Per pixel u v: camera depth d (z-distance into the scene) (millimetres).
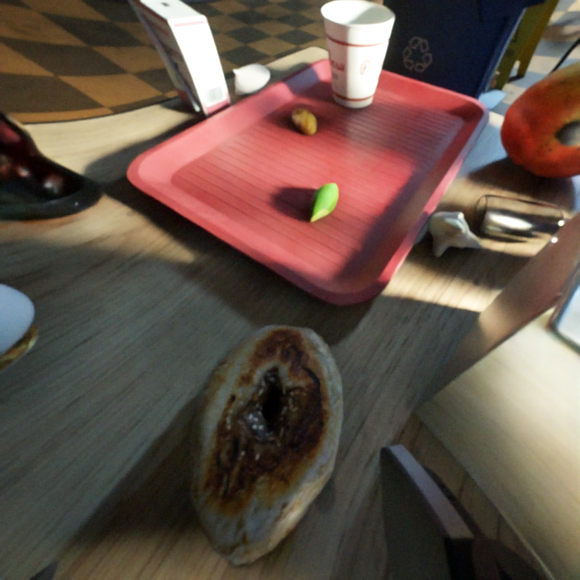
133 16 2528
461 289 264
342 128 413
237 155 363
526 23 2038
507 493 158
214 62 378
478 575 61
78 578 171
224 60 2290
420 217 290
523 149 326
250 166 351
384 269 250
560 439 105
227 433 162
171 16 337
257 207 310
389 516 92
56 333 228
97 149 358
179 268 263
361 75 406
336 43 379
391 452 94
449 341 234
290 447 161
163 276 257
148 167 321
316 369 185
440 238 277
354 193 332
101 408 200
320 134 401
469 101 449
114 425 195
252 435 163
